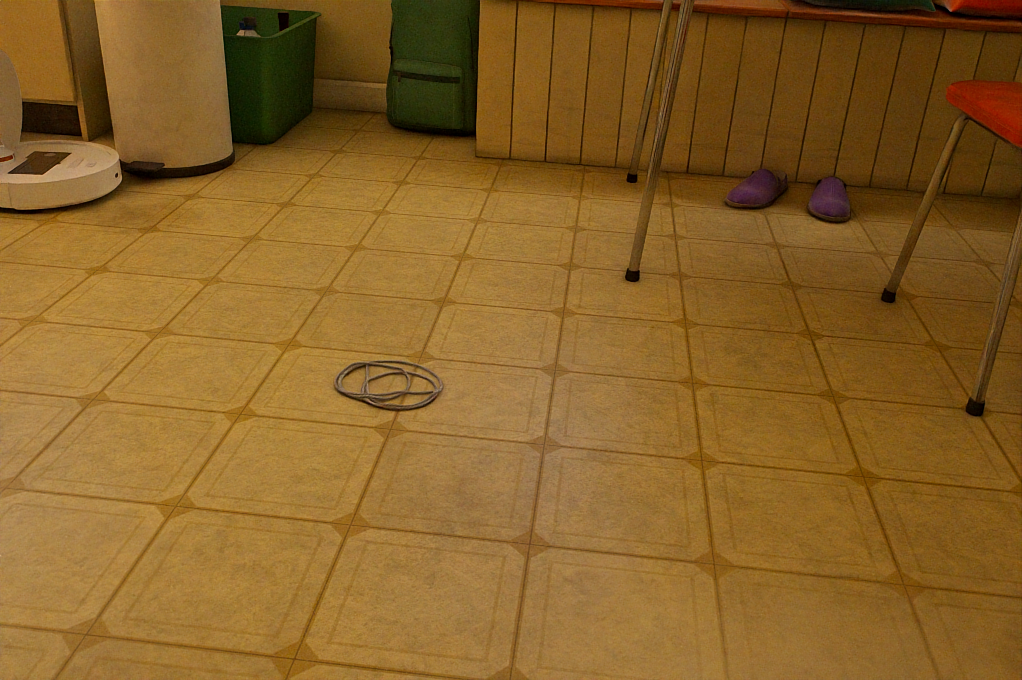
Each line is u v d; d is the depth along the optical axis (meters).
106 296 1.785
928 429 1.504
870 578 1.182
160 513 1.227
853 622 1.111
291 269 1.938
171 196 2.290
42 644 1.022
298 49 2.807
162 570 1.132
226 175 2.450
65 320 1.691
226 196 2.309
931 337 1.801
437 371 1.592
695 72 2.535
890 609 1.134
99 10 2.274
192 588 1.108
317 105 3.111
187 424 1.413
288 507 1.250
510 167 2.632
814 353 1.719
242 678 0.994
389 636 1.056
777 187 2.507
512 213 2.301
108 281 1.844
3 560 1.135
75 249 1.975
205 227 2.121
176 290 1.823
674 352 1.695
